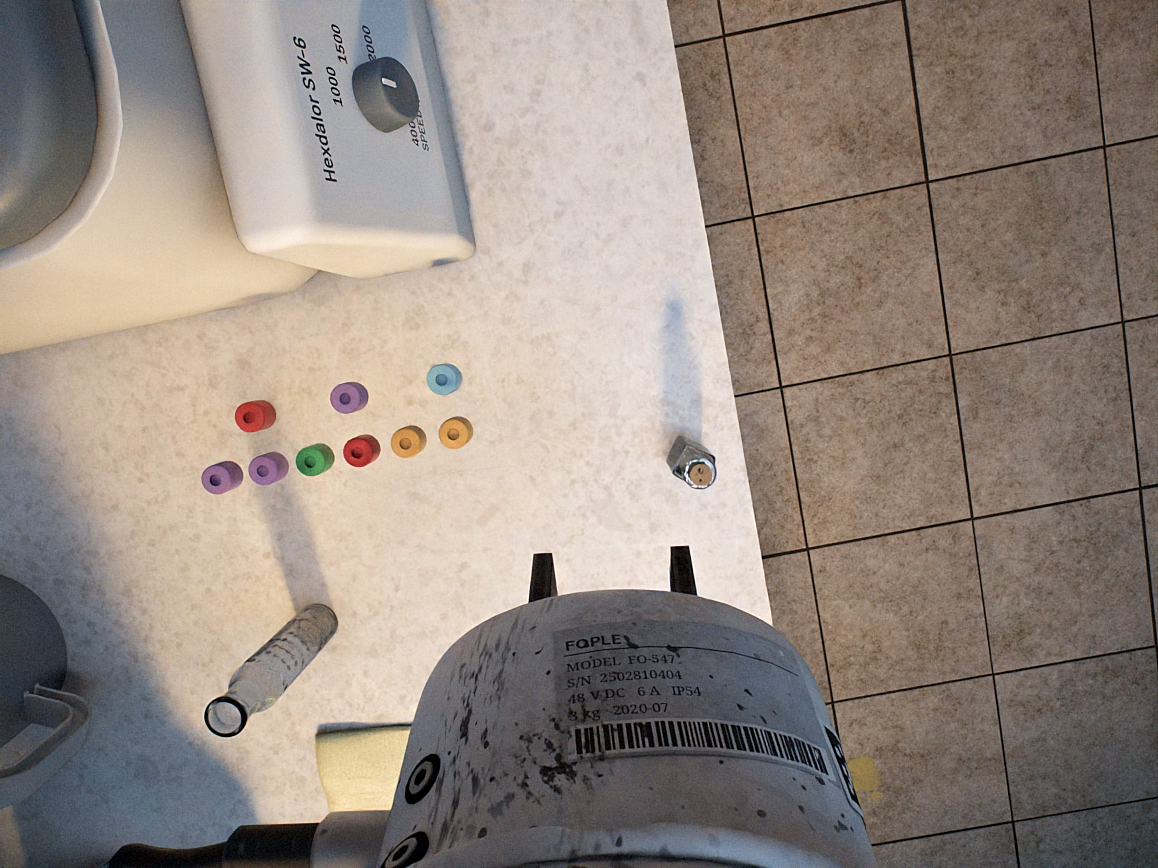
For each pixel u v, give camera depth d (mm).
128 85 225
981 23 1252
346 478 437
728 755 100
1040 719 1407
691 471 368
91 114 210
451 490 438
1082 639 1386
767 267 1308
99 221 230
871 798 1430
